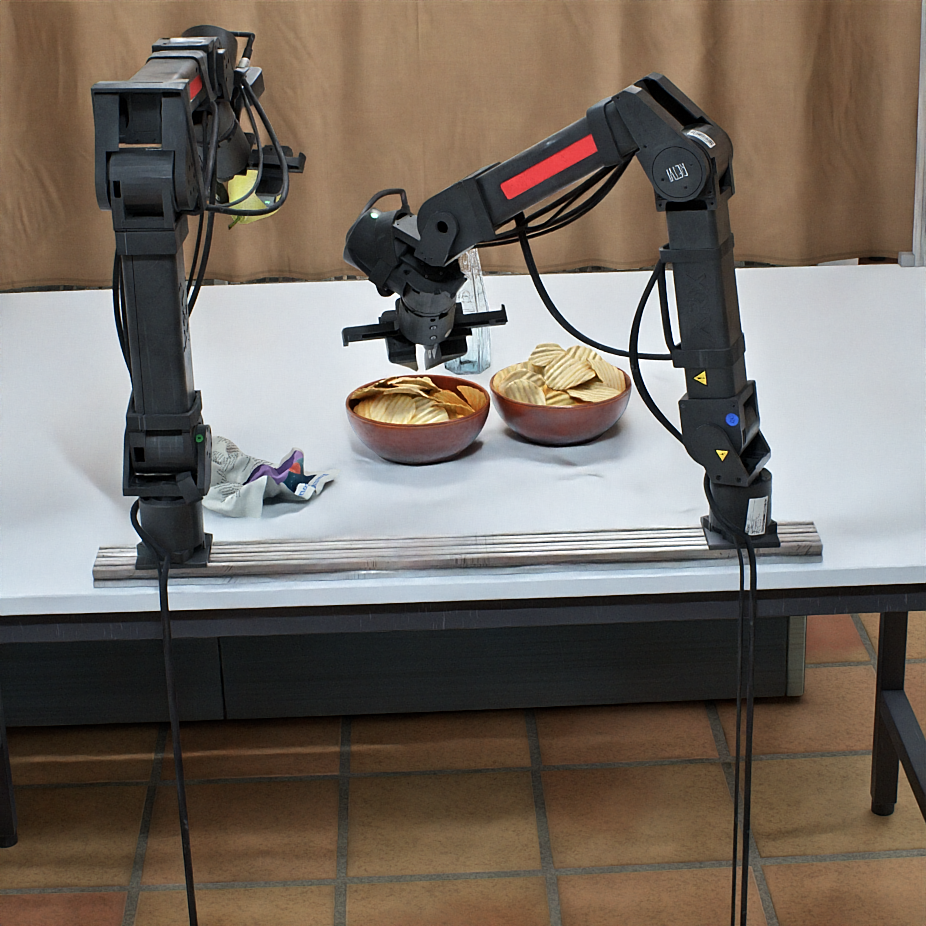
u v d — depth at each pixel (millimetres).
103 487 2373
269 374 2696
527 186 2098
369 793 3438
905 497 2293
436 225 2140
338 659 3613
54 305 2977
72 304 2978
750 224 3064
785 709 3656
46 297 3011
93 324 2895
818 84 2975
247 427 2530
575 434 2425
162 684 3617
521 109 2971
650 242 3063
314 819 3369
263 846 3299
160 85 1996
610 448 2442
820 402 2559
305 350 2776
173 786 3470
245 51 2412
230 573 2136
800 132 2990
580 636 3616
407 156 2998
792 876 3184
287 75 2954
